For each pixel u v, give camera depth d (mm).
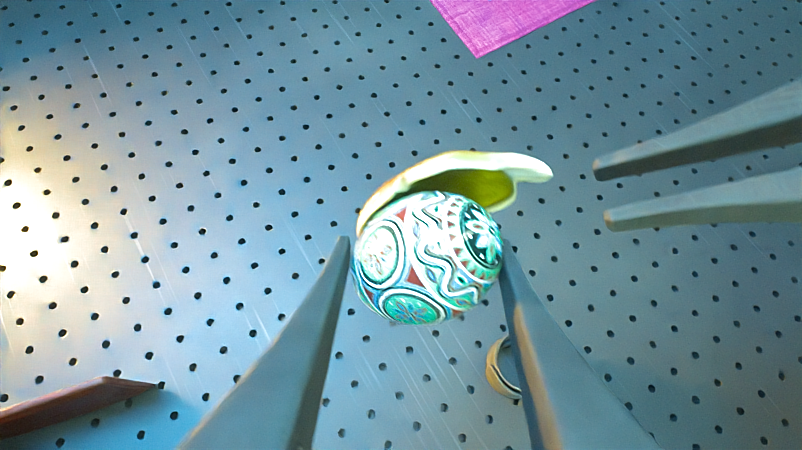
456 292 142
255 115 465
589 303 412
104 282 396
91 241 408
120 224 416
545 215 442
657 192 459
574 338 400
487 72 501
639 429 95
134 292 394
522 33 523
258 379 107
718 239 443
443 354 389
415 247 141
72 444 350
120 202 423
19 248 403
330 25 513
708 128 131
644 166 143
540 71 505
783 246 444
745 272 432
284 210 429
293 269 409
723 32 541
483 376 385
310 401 110
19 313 383
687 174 467
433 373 383
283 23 510
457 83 493
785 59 531
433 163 147
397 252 143
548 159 465
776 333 417
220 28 503
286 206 431
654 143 137
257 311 394
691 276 427
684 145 133
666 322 410
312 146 456
